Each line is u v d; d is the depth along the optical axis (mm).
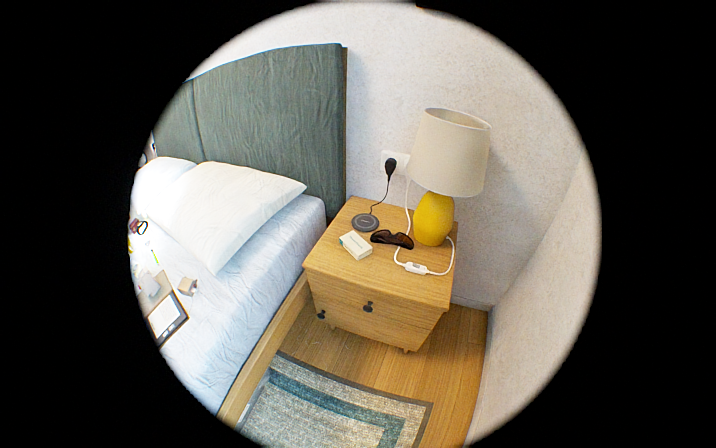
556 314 513
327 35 551
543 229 731
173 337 407
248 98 709
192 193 640
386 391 839
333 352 968
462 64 503
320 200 869
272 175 785
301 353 951
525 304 758
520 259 860
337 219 823
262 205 677
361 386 853
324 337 1021
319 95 643
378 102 676
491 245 876
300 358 932
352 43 557
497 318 996
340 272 655
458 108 602
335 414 746
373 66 597
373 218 820
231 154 924
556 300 541
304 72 599
